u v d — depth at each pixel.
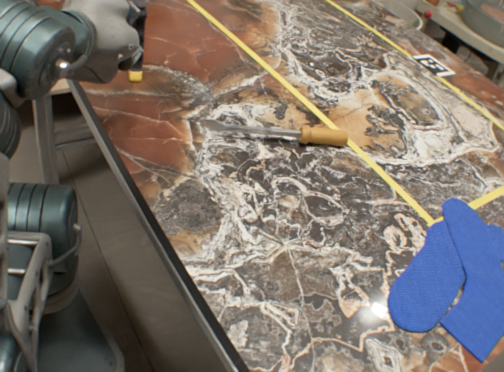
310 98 0.747
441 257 0.531
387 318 0.456
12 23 0.316
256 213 0.532
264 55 0.831
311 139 0.638
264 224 0.522
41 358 0.830
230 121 0.656
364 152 0.664
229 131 0.617
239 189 0.556
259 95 0.723
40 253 0.467
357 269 0.498
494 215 0.618
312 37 0.938
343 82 0.813
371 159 0.655
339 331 0.436
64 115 1.800
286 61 0.830
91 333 0.897
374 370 0.409
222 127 0.612
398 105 0.794
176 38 0.819
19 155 1.584
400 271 0.507
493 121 0.839
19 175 1.514
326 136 0.639
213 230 0.501
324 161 0.629
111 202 1.511
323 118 0.709
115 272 1.316
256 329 0.421
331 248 0.514
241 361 0.401
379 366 0.413
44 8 0.390
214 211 0.522
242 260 0.478
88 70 0.471
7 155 0.356
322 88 0.780
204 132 0.626
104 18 0.454
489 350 0.440
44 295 0.482
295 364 0.401
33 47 0.318
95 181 1.567
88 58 0.439
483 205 0.630
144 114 0.631
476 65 3.162
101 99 0.639
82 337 0.886
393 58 0.948
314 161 0.625
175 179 0.548
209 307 0.432
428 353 0.432
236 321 0.424
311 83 0.786
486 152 0.744
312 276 0.480
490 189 0.664
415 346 0.436
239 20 0.932
